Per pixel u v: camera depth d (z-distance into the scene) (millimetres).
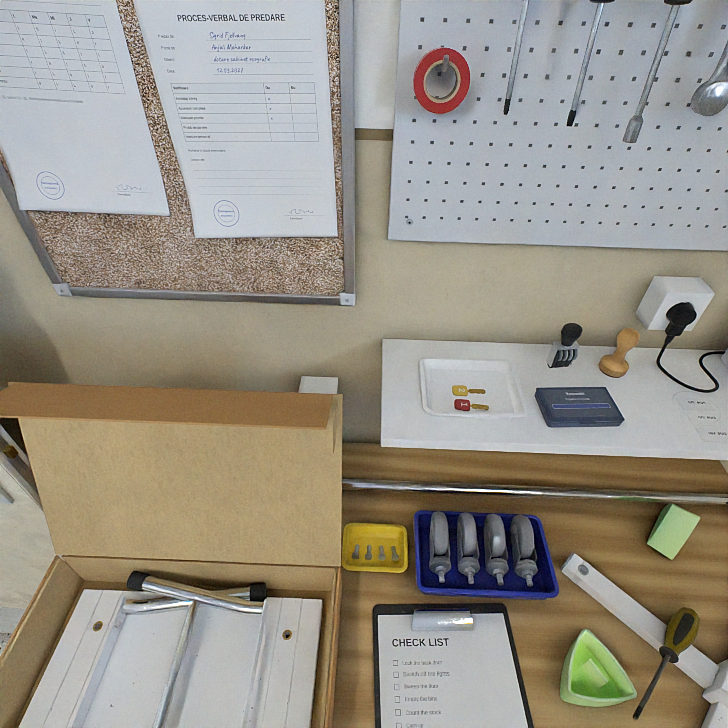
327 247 686
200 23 503
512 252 693
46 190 634
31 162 614
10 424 1031
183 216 660
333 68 529
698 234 647
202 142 588
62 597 729
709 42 496
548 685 687
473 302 758
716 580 806
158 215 661
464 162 591
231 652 688
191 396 592
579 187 608
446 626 735
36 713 630
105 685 655
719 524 885
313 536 697
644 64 512
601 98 536
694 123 551
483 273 720
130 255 708
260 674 668
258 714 633
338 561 714
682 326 700
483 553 831
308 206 642
